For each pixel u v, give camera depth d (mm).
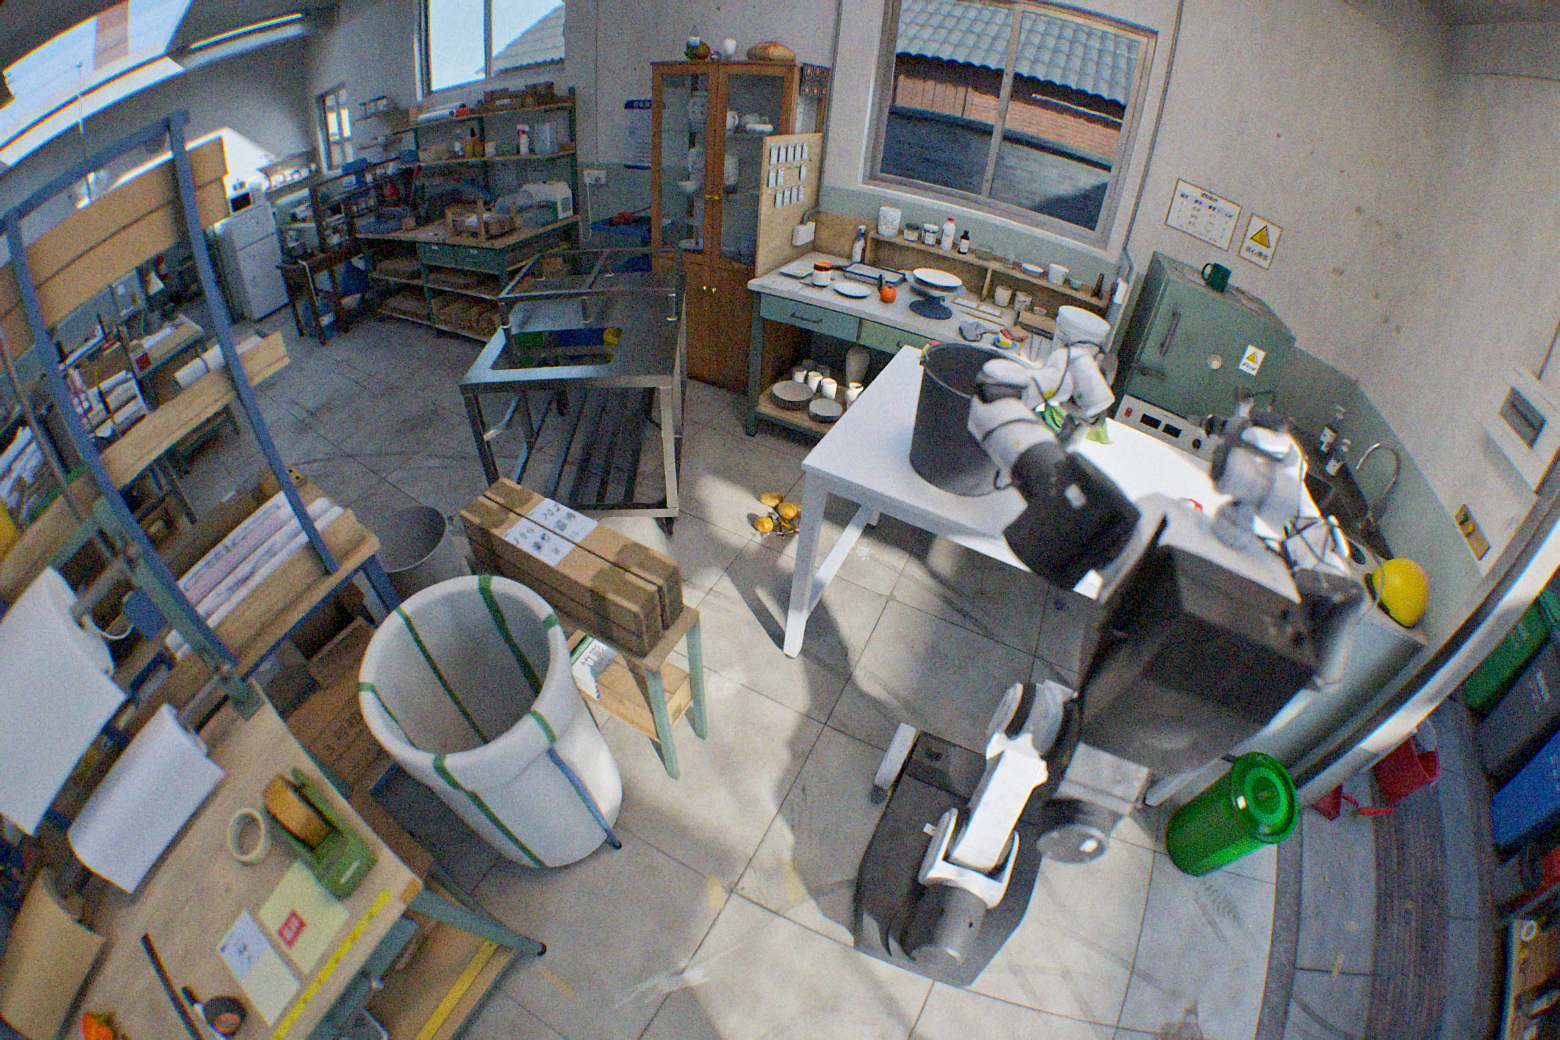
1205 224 1788
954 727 1752
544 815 1054
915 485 1333
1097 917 1264
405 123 2954
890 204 2435
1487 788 1220
